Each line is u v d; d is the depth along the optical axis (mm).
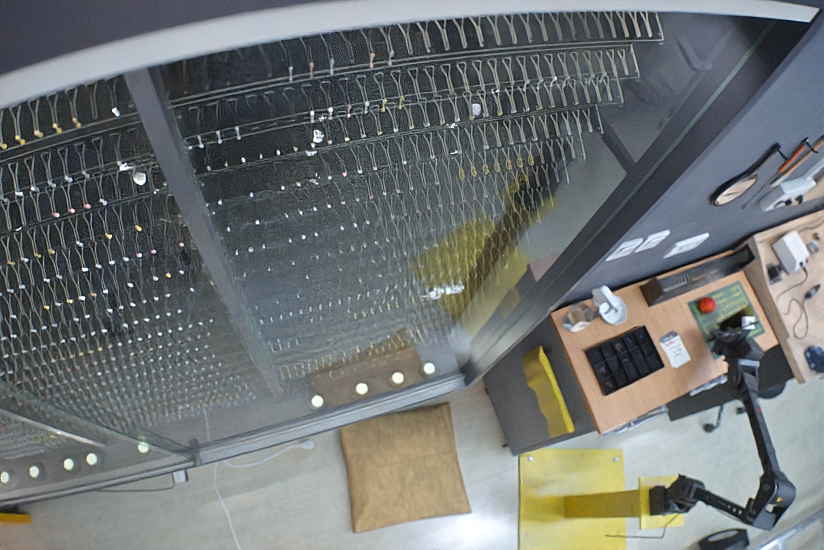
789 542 2168
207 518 1945
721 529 2177
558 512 2135
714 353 1577
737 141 900
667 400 1487
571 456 2254
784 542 1967
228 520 1956
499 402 2161
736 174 1078
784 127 915
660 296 1550
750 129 867
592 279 1476
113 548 1817
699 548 2064
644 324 1590
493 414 2309
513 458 2232
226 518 1958
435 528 2060
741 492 2272
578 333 1545
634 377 1501
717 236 1585
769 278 1715
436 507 2007
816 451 2416
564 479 2204
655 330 1586
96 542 1812
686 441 2362
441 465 2070
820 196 1682
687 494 1366
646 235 1262
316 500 2047
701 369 1548
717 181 1075
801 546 2161
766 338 1637
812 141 1058
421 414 2184
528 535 2077
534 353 1646
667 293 1644
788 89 760
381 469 2025
